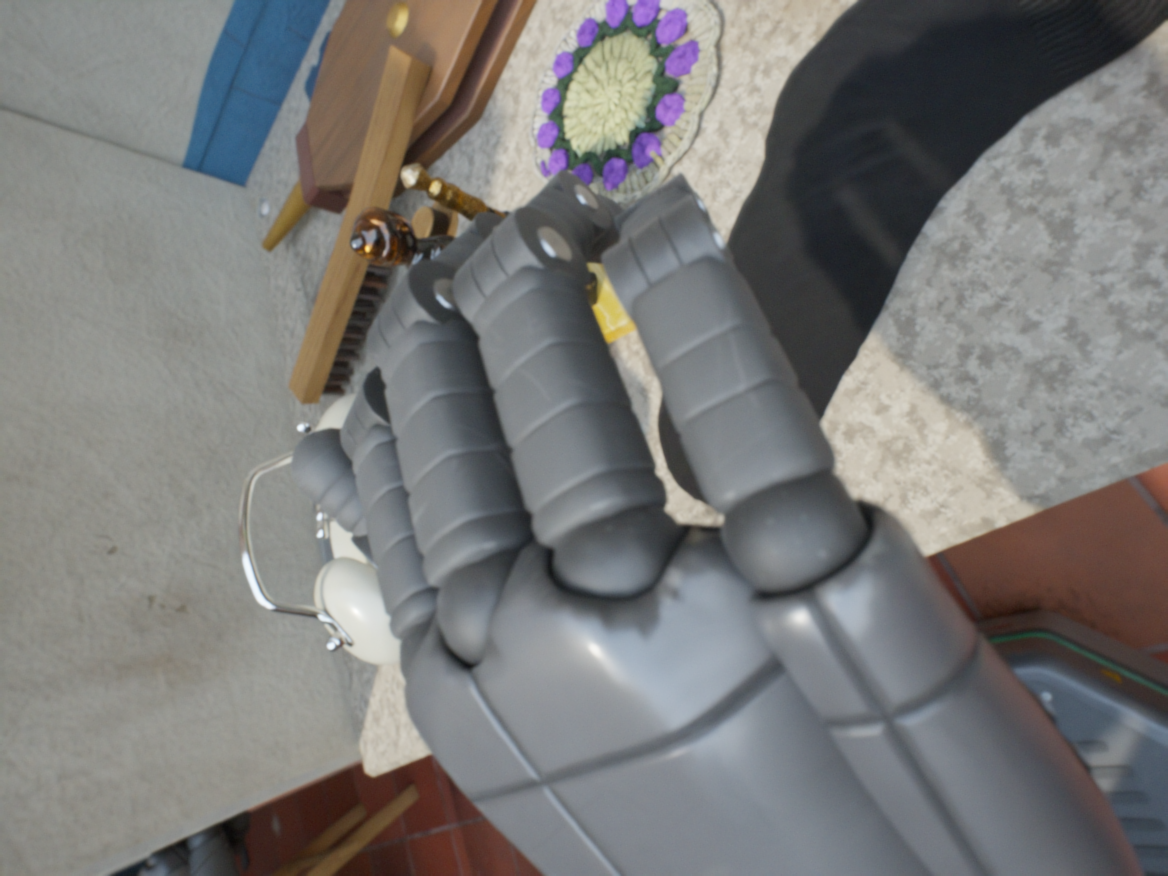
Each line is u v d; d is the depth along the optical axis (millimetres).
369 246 198
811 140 231
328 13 539
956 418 197
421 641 85
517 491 81
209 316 546
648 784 62
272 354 571
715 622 59
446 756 80
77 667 358
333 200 479
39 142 523
